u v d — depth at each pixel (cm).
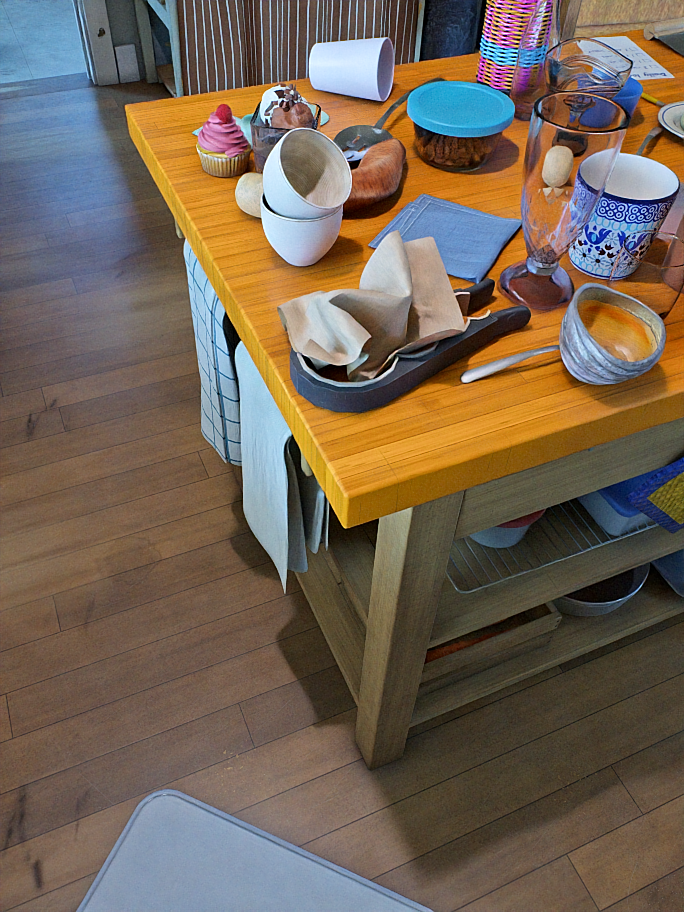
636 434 82.2
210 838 114.6
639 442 83.7
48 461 165.9
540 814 120.0
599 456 82.2
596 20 226.7
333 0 250.5
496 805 120.8
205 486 162.5
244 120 102.8
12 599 142.9
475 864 115.0
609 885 113.6
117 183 245.1
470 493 76.8
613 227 76.9
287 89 86.6
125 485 162.0
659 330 68.5
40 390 180.6
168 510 157.9
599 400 69.7
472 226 88.0
